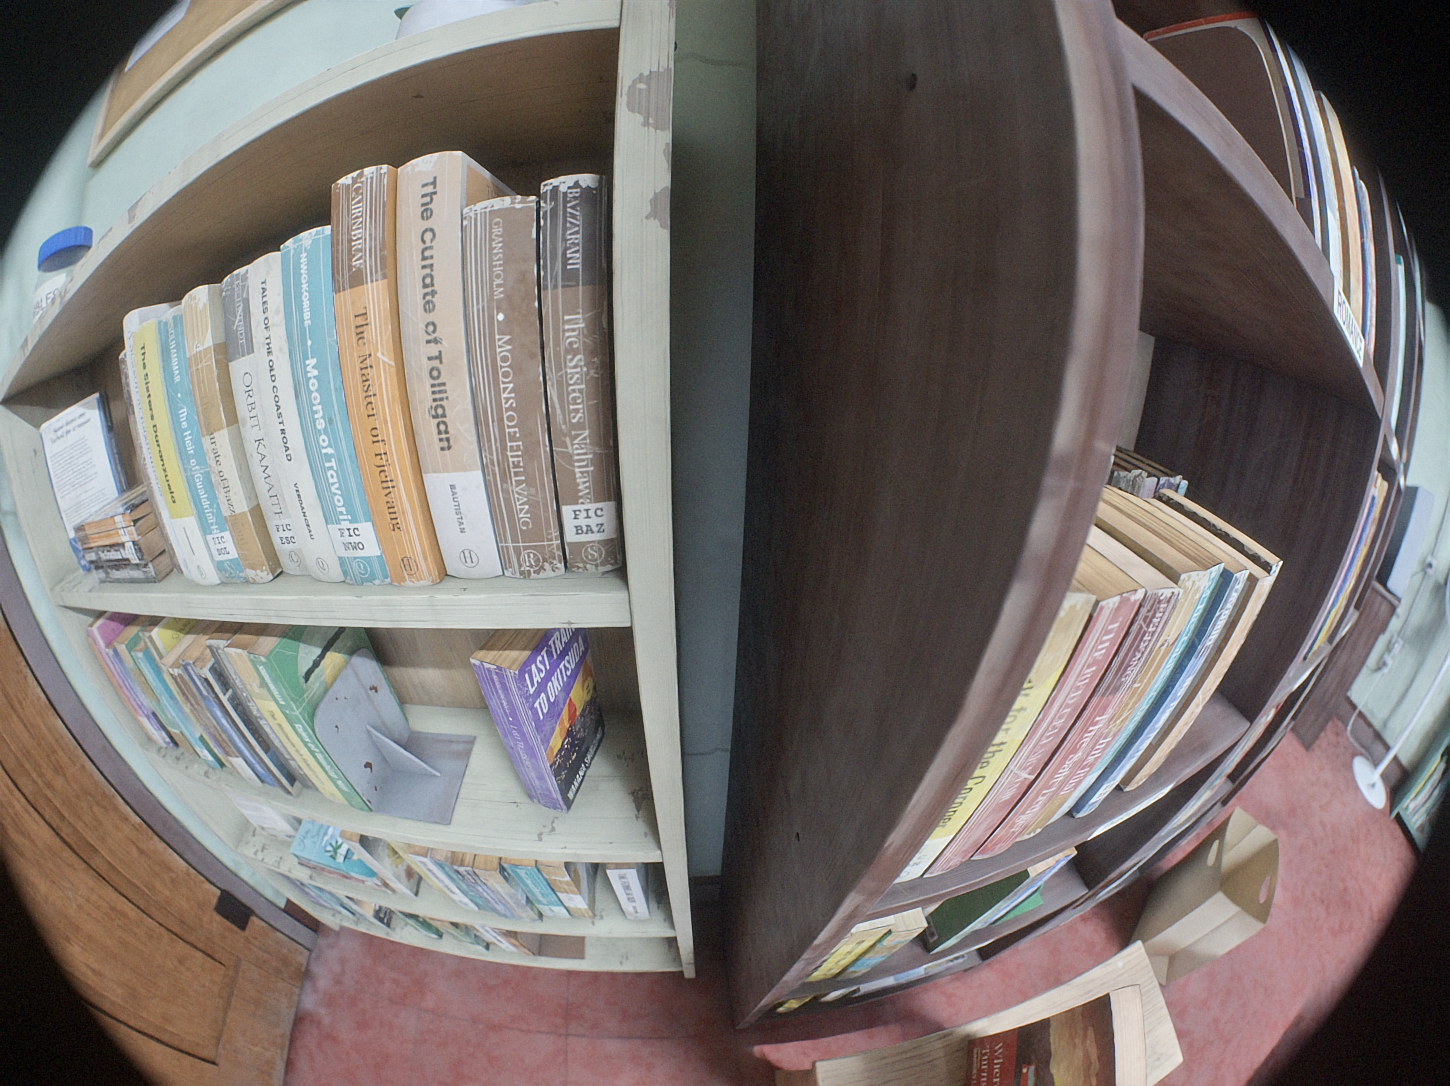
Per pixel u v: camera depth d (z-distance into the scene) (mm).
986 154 58
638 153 119
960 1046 216
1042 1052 133
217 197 100
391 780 355
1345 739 563
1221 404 248
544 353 174
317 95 76
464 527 198
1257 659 217
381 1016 428
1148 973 201
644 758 420
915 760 110
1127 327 53
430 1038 424
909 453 114
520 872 383
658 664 226
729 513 384
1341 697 536
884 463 129
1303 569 170
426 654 419
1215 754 208
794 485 228
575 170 238
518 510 197
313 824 442
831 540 178
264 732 277
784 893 250
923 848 165
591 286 159
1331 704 583
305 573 209
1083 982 231
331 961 489
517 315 157
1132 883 624
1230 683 247
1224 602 120
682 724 503
